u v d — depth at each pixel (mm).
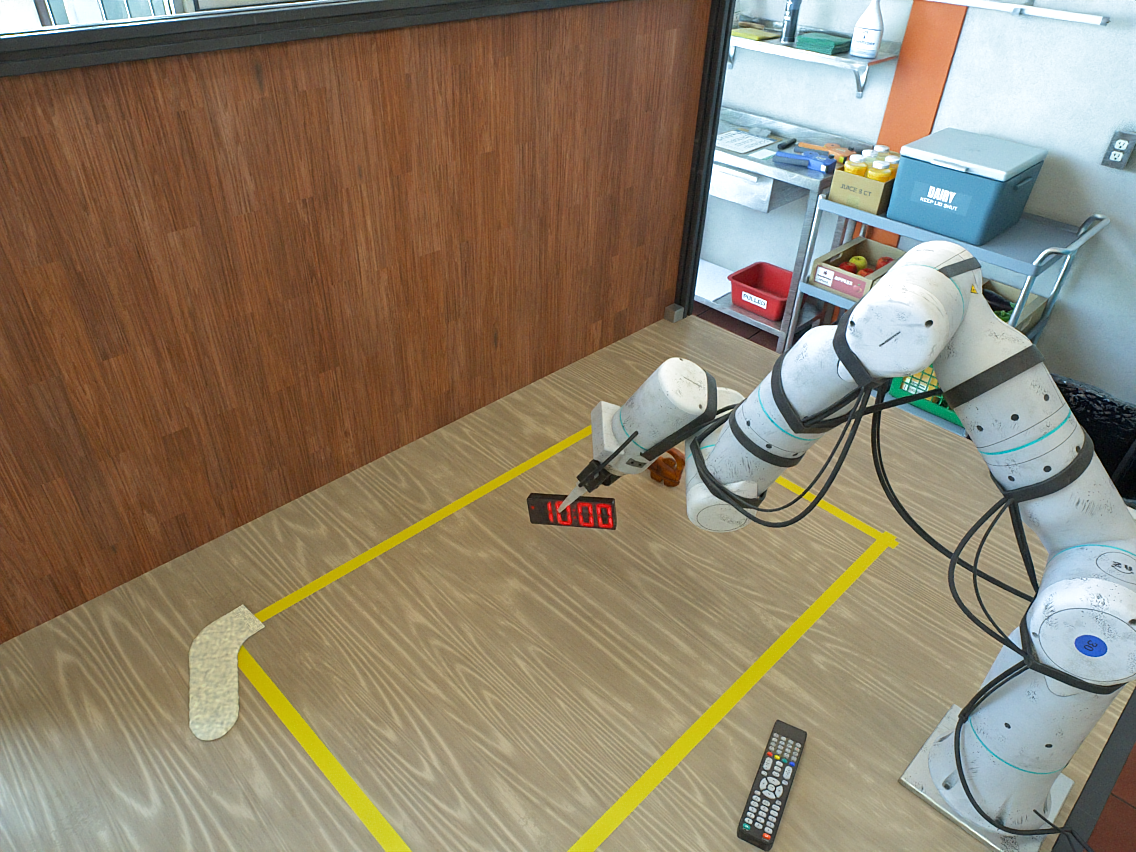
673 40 1747
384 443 1671
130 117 1067
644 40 1684
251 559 1434
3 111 967
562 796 1097
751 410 1031
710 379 1188
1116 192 2770
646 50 1702
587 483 1319
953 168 2665
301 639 1296
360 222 1391
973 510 1609
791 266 3808
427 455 1692
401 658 1272
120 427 1249
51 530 1244
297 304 1375
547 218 1716
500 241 1648
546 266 1782
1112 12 2580
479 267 1639
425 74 1352
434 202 1485
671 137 1891
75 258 1096
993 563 1489
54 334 1120
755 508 1034
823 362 921
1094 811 1109
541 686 1239
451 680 1242
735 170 3308
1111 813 2003
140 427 1272
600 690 1237
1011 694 974
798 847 1052
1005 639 916
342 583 1395
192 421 1333
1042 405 872
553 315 1875
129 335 1195
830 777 1133
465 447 1719
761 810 1069
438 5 1279
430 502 1573
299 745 1145
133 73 1046
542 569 1438
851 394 899
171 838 1034
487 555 1462
